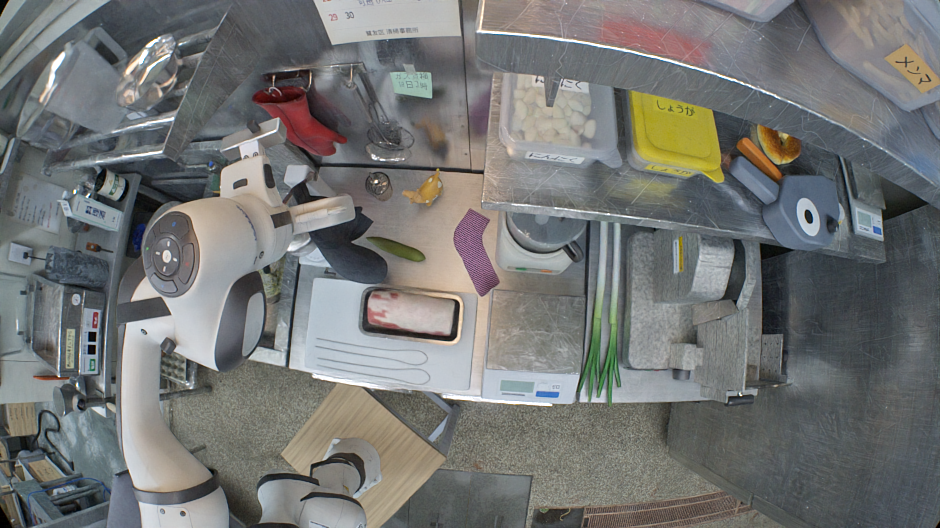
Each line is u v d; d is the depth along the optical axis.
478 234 0.960
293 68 0.562
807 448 0.637
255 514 1.516
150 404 0.279
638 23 0.137
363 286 0.923
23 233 0.681
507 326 0.816
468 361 0.885
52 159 0.394
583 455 1.579
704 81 0.139
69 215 0.751
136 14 0.334
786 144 0.440
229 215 0.276
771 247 1.320
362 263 0.704
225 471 1.563
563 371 0.794
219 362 0.286
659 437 1.580
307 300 0.939
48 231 0.826
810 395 0.685
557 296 0.826
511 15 0.137
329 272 0.917
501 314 0.821
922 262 0.362
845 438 0.511
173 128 0.361
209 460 1.573
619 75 0.151
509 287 0.937
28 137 0.265
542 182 0.449
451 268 0.948
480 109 0.690
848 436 0.503
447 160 0.941
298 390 1.658
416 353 0.891
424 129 0.786
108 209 0.930
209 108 0.425
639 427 1.596
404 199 0.985
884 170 0.145
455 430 1.618
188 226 0.231
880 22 0.089
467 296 0.915
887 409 0.402
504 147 0.459
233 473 1.562
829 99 0.131
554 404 1.632
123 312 0.253
